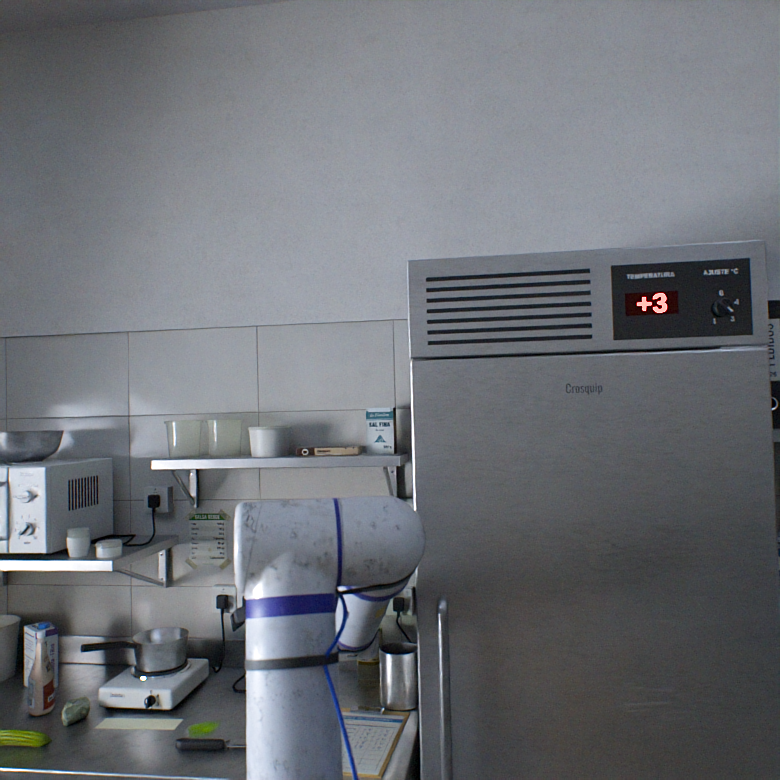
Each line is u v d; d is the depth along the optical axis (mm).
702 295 1351
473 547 1399
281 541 983
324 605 985
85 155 2361
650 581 1347
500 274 1410
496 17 2168
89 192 2355
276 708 921
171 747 1694
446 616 1351
